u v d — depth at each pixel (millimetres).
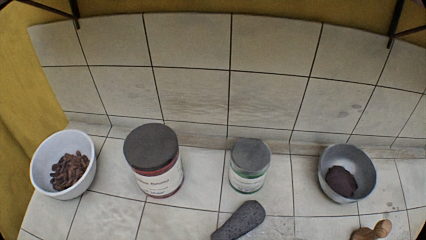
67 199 440
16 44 472
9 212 749
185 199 484
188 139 588
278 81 458
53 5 396
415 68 372
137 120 594
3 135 756
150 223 448
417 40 340
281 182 503
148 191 466
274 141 578
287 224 438
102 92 540
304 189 488
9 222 735
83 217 449
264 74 451
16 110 673
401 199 438
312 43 390
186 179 516
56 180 476
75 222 440
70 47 456
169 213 463
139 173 417
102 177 518
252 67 444
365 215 430
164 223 449
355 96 453
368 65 396
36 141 794
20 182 853
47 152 500
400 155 522
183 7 389
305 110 500
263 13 378
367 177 456
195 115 554
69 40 443
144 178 426
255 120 541
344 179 478
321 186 461
